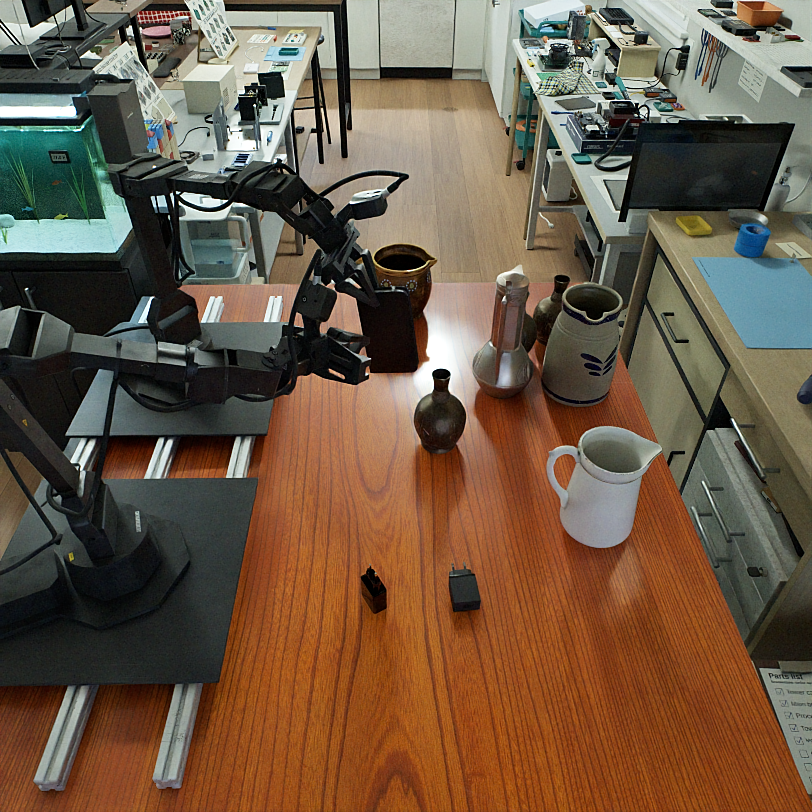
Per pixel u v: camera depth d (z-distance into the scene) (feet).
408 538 3.863
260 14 18.056
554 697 3.174
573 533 3.761
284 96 9.907
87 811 2.805
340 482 4.182
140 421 4.412
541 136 10.579
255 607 3.525
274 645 3.366
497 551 3.798
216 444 4.428
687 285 5.708
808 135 7.279
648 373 6.992
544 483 4.183
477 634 3.415
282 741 3.019
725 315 5.256
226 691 3.189
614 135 8.511
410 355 3.774
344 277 3.428
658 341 6.720
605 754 2.984
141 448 4.397
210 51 11.770
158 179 3.647
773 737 3.041
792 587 4.231
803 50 6.925
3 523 7.268
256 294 5.797
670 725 3.079
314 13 18.045
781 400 4.500
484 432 4.524
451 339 5.317
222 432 4.338
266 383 2.986
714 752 2.992
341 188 13.725
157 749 2.991
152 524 3.740
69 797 2.845
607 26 11.620
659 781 2.901
